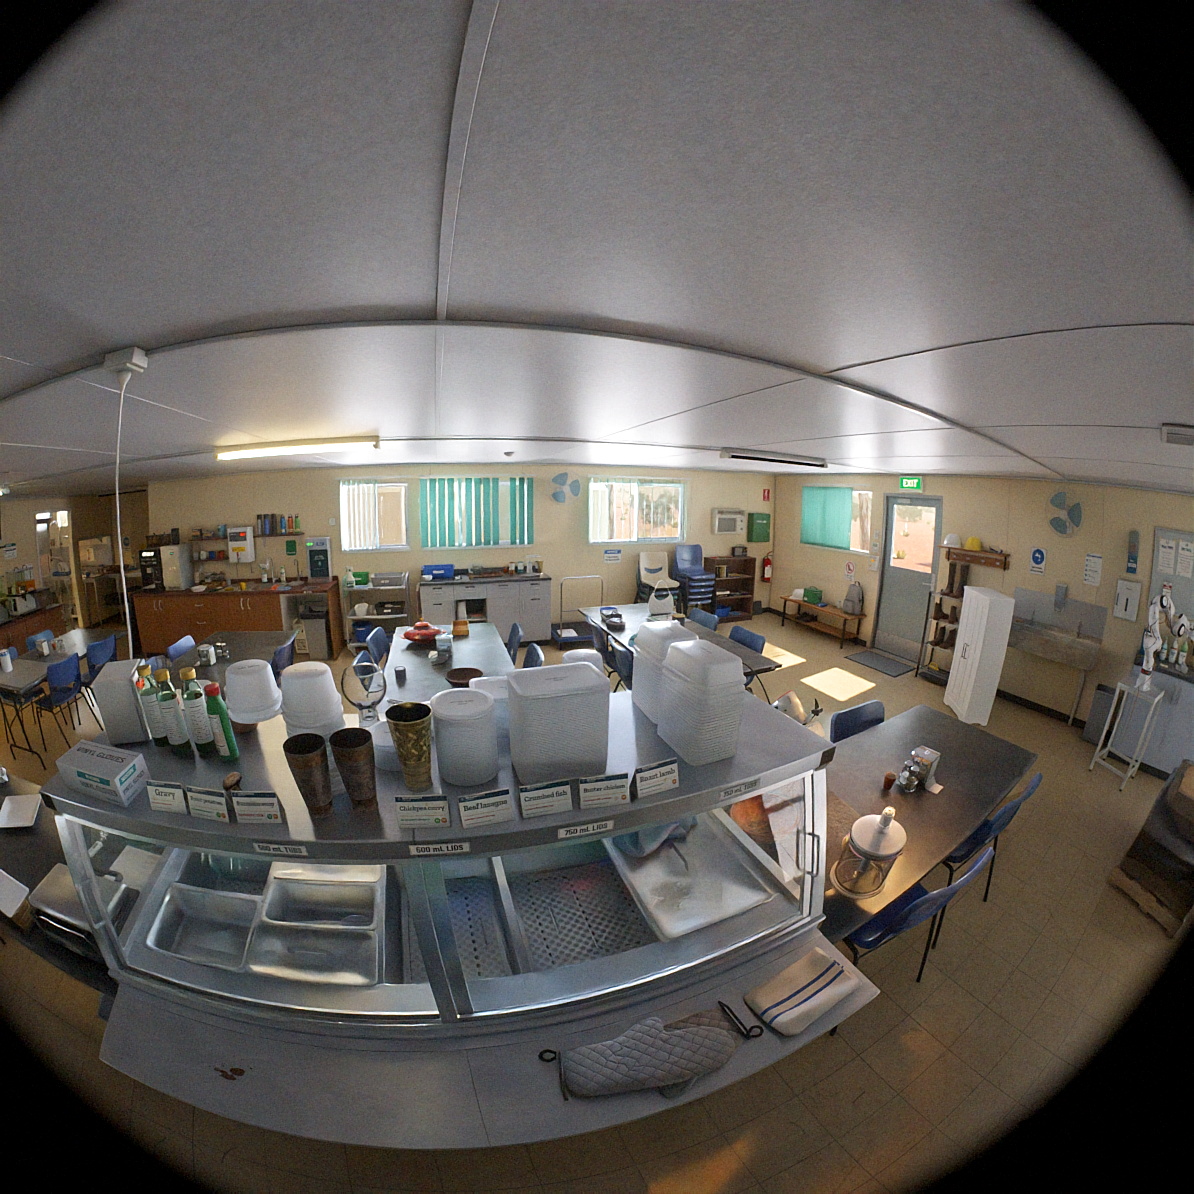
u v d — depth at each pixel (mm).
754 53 202
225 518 4892
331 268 642
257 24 108
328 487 5256
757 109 284
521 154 405
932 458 2890
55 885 425
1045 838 1274
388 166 396
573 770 815
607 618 4260
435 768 836
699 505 6695
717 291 793
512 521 5875
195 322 702
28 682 1600
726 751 862
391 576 5160
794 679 4463
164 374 954
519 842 668
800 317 859
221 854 537
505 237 616
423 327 970
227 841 528
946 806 1217
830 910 923
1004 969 662
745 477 6868
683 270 718
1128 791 1052
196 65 118
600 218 561
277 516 5108
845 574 5652
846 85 204
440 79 260
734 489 6836
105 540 5593
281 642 3344
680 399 1882
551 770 801
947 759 1524
